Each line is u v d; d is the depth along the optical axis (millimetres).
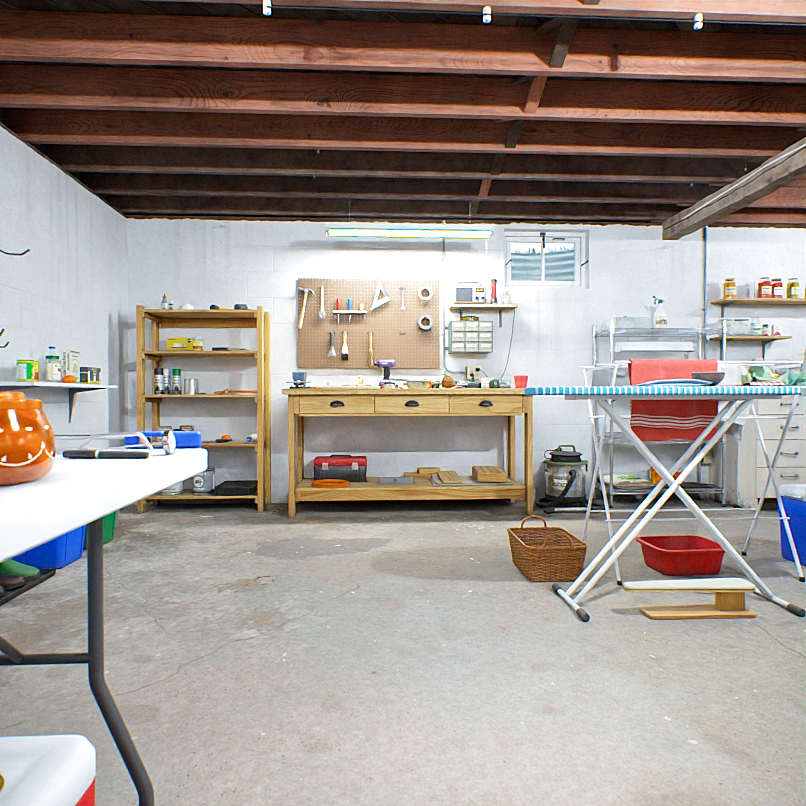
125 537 3444
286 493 4557
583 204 4586
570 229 4658
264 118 3248
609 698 1598
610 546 2359
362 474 4325
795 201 4306
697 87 2962
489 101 2906
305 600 2372
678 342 4524
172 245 4489
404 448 4603
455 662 1816
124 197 4396
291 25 2450
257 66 2475
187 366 4506
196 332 4507
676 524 3767
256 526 3731
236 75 2838
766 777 1266
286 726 1465
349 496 4043
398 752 1357
